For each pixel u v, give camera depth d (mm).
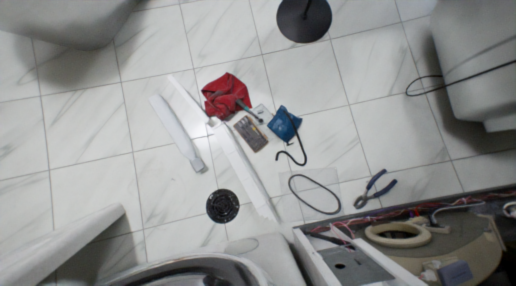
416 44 915
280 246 657
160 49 908
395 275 434
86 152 847
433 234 640
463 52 638
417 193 832
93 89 882
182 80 890
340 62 904
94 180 833
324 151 852
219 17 930
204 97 881
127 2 886
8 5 567
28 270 470
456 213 752
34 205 820
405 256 557
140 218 814
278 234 762
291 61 904
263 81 892
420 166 847
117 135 857
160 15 929
